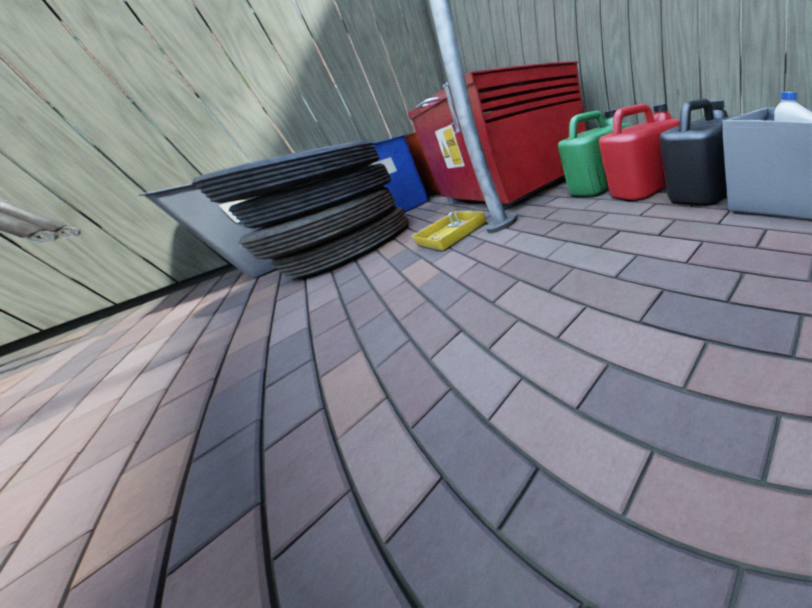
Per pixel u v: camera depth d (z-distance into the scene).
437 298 0.285
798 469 0.195
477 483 0.114
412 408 0.136
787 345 0.314
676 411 0.233
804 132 0.487
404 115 0.708
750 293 0.390
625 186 0.634
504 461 0.140
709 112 0.658
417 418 0.131
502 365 0.227
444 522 0.080
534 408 0.196
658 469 0.181
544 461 0.156
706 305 0.365
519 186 0.622
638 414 0.223
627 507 0.149
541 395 0.211
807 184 0.538
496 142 0.515
